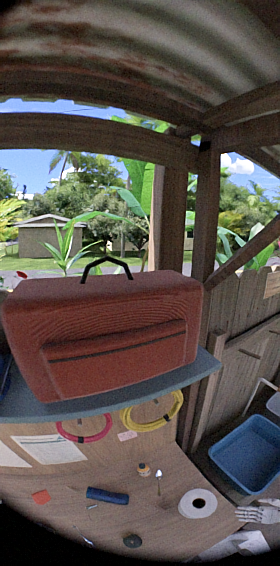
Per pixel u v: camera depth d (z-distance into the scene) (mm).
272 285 819
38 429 237
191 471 411
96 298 212
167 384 280
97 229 10867
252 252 340
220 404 806
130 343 224
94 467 343
